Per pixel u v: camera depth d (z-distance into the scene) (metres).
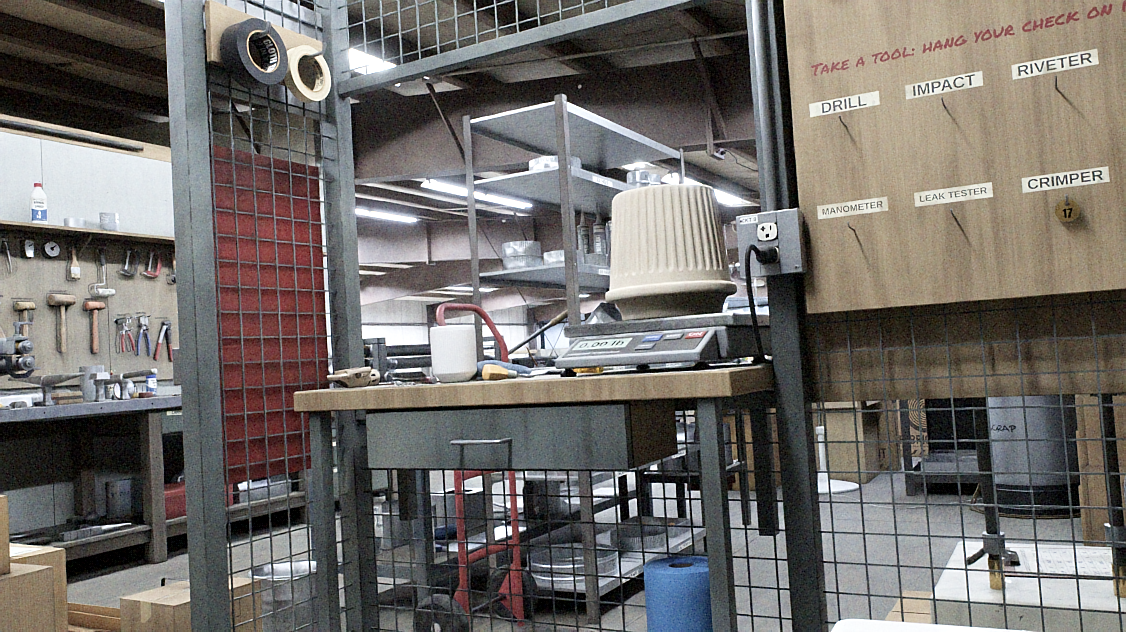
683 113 5.855
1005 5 1.347
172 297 5.817
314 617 3.210
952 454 5.720
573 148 4.037
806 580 1.500
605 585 3.300
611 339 1.540
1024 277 1.330
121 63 6.341
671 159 10.091
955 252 1.377
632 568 3.511
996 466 4.770
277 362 1.886
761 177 1.545
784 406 1.521
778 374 1.527
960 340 1.434
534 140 3.844
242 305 1.818
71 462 5.184
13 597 2.322
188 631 2.561
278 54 1.787
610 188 3.762
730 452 4.792
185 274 1.671
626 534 4.061
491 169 6.625
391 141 7.052
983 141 1.359
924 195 1.399
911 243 1.408
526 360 4.661
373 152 7.141
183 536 5.596
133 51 6.432
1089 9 1.293
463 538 2.959
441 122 6.815
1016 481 4.675
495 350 4.279
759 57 1.525
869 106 1.441
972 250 1.365
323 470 1.756
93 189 5.436
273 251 1.901
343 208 2.023
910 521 4.653
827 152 1.473
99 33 5.867
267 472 1.804
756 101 1.551
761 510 1.585
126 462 5.483
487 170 6.668
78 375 4.326
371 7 5.295
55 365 5.112
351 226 2.041
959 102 1.376
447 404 1.595
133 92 7.507
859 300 1.446
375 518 5.816
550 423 1.498
